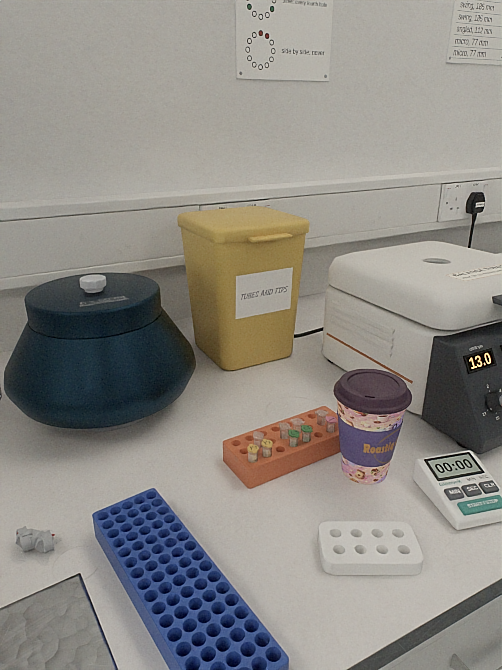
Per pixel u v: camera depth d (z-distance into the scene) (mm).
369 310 740
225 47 922
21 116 811
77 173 877
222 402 756
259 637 392
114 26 829
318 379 820
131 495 572
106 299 650
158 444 660
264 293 811
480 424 612
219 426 697
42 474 606
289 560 487
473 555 493
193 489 580
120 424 692
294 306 852
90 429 685
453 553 495
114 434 681
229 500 563
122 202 871
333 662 398
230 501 562
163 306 1040
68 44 807
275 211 869
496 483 555
